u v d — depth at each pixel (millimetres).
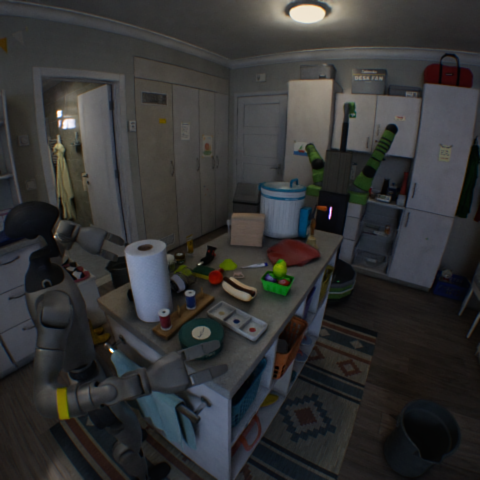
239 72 3365
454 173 1957
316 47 2567
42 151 1745
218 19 1972
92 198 2974
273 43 2561
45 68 1552
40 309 459
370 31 1922
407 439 876
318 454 1092
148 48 2275
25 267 1360
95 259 3072
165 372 491
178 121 2918
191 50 2723
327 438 1171
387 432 1161
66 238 694
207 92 3186
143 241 766
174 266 1062
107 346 824
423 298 2364
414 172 2173
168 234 3254
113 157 2465
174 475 990
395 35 1888
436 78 1866
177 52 2591
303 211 1358
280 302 874
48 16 1405
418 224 2295
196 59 2856
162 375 487
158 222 3062
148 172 2753
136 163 2588
